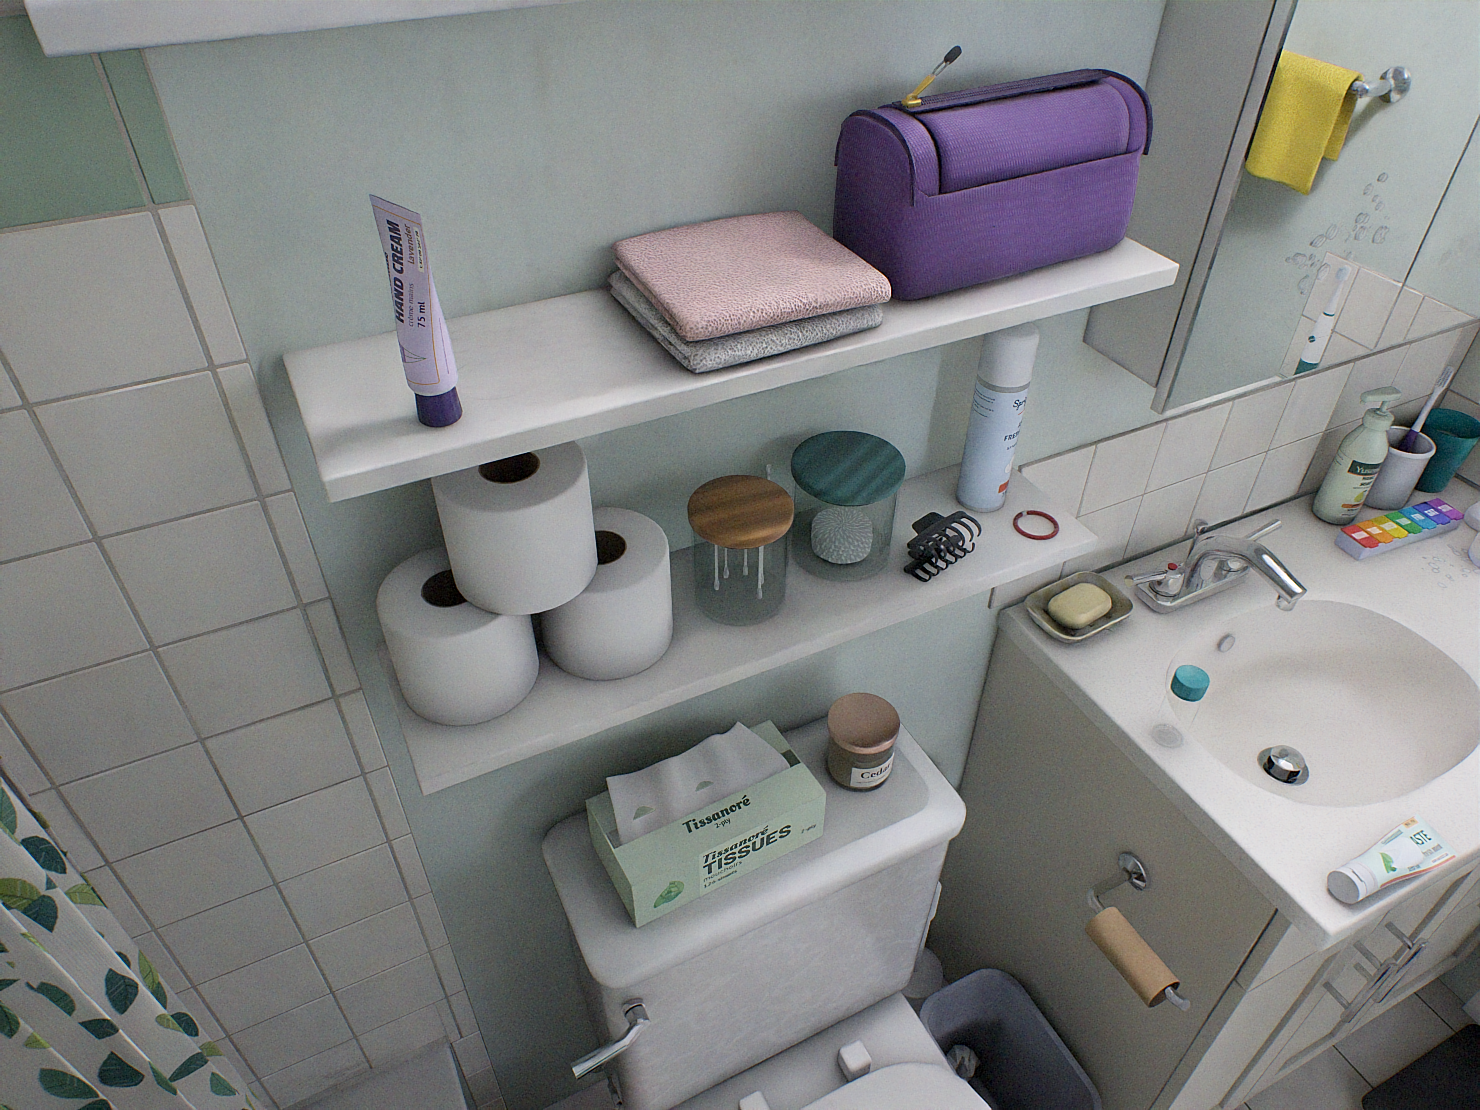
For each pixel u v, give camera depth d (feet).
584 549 2.501
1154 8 2.810
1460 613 4.174
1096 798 4.018
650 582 2.622
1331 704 4.361
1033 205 2.462
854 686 4.092
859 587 3.060
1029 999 4.876
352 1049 3.955
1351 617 4.259
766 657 2.841
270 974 3.477
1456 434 4.774
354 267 2.248
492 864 3.710
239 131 1.997
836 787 3.755
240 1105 2.611
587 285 2.527
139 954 2.371
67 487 2.229
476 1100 4.631
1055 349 3.450
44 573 2.312
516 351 2.291
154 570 2.428
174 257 2.056
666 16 2.234
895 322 2.403
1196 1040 3.896
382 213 1.833
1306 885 3.217
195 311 2.131
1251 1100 5.338
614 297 2.498
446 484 2.369
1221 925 3.567
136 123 1.894
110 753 2.672
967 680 4.460
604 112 2.296
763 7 2.319
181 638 2.567
